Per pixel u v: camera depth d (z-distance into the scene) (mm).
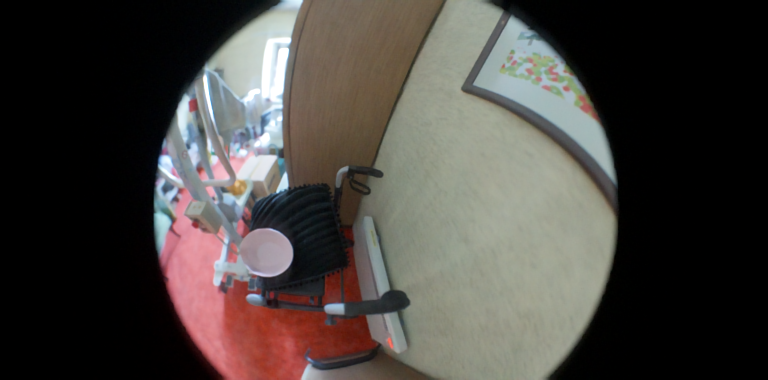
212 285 460
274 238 349
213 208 335
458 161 295
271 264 323
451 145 310
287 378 350
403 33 278
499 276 193
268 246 341
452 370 216
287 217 411
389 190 640
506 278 179
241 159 1312
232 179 341
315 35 218
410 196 485
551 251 113
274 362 393
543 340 73
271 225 371
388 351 607
